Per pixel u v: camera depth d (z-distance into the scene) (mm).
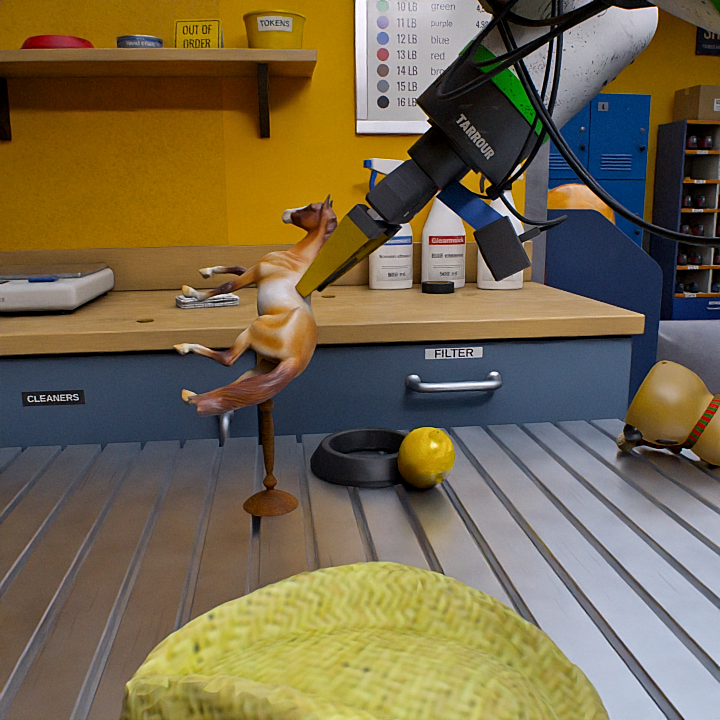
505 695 233
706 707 427
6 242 1405
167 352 1010
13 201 1390
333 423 1063
